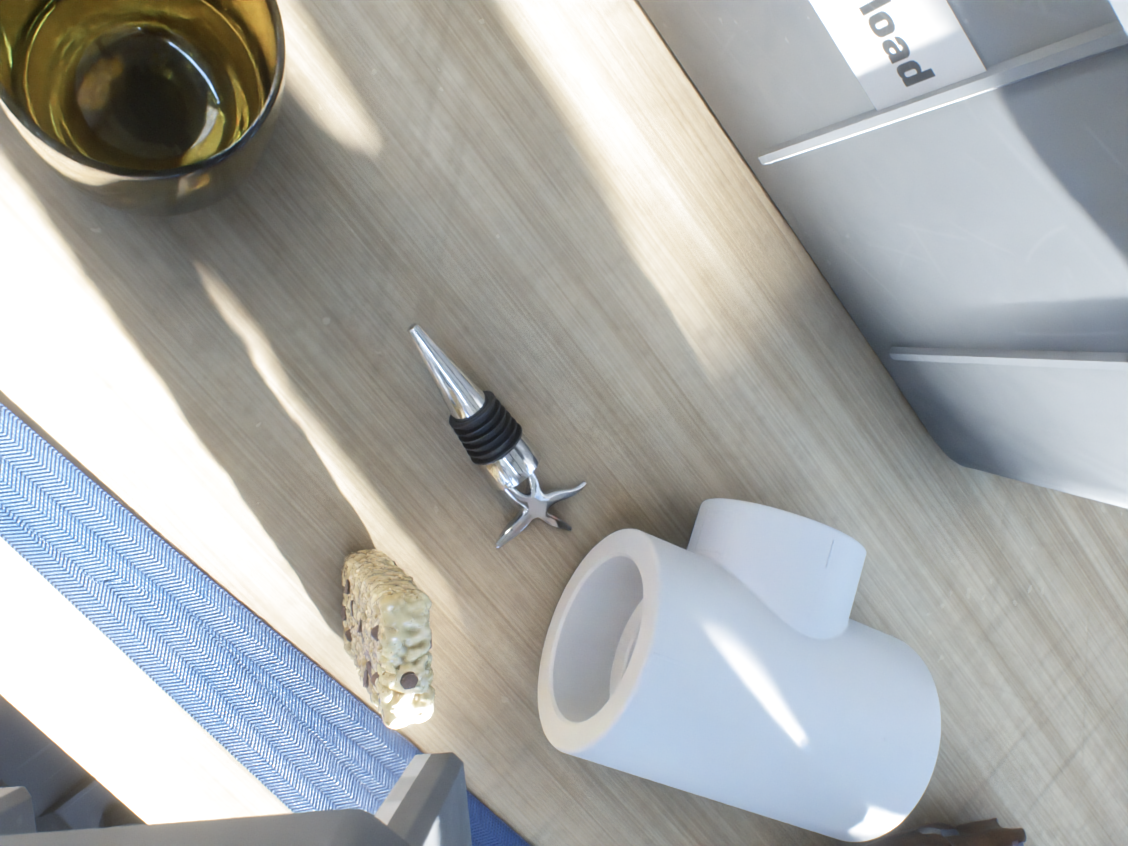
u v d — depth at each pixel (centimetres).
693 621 32.4
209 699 34.6
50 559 32.6
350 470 36.1
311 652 36.0
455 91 36.7
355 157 35.5
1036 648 48.4
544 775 39.5
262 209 34.5
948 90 28.1
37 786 88.2
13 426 31.8
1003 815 48.2
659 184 39.8
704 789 34.5
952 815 47.1
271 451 35.1
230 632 34.8
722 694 32.4
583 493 39.4
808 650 34.5
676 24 37.4
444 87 36.5
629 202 39.4
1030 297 32.1
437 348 33.9
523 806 39.3
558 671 37.5
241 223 34.3
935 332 38.1
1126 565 50.2
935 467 45.6
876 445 44.3
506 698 38.8
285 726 35.6
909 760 35.3
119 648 33.5
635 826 41.1
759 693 32.9
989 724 47.6
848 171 35.2
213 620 34.5
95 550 33.0
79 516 32.7
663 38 39.5
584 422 39.3
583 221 38.8
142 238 33.2
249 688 35.1
